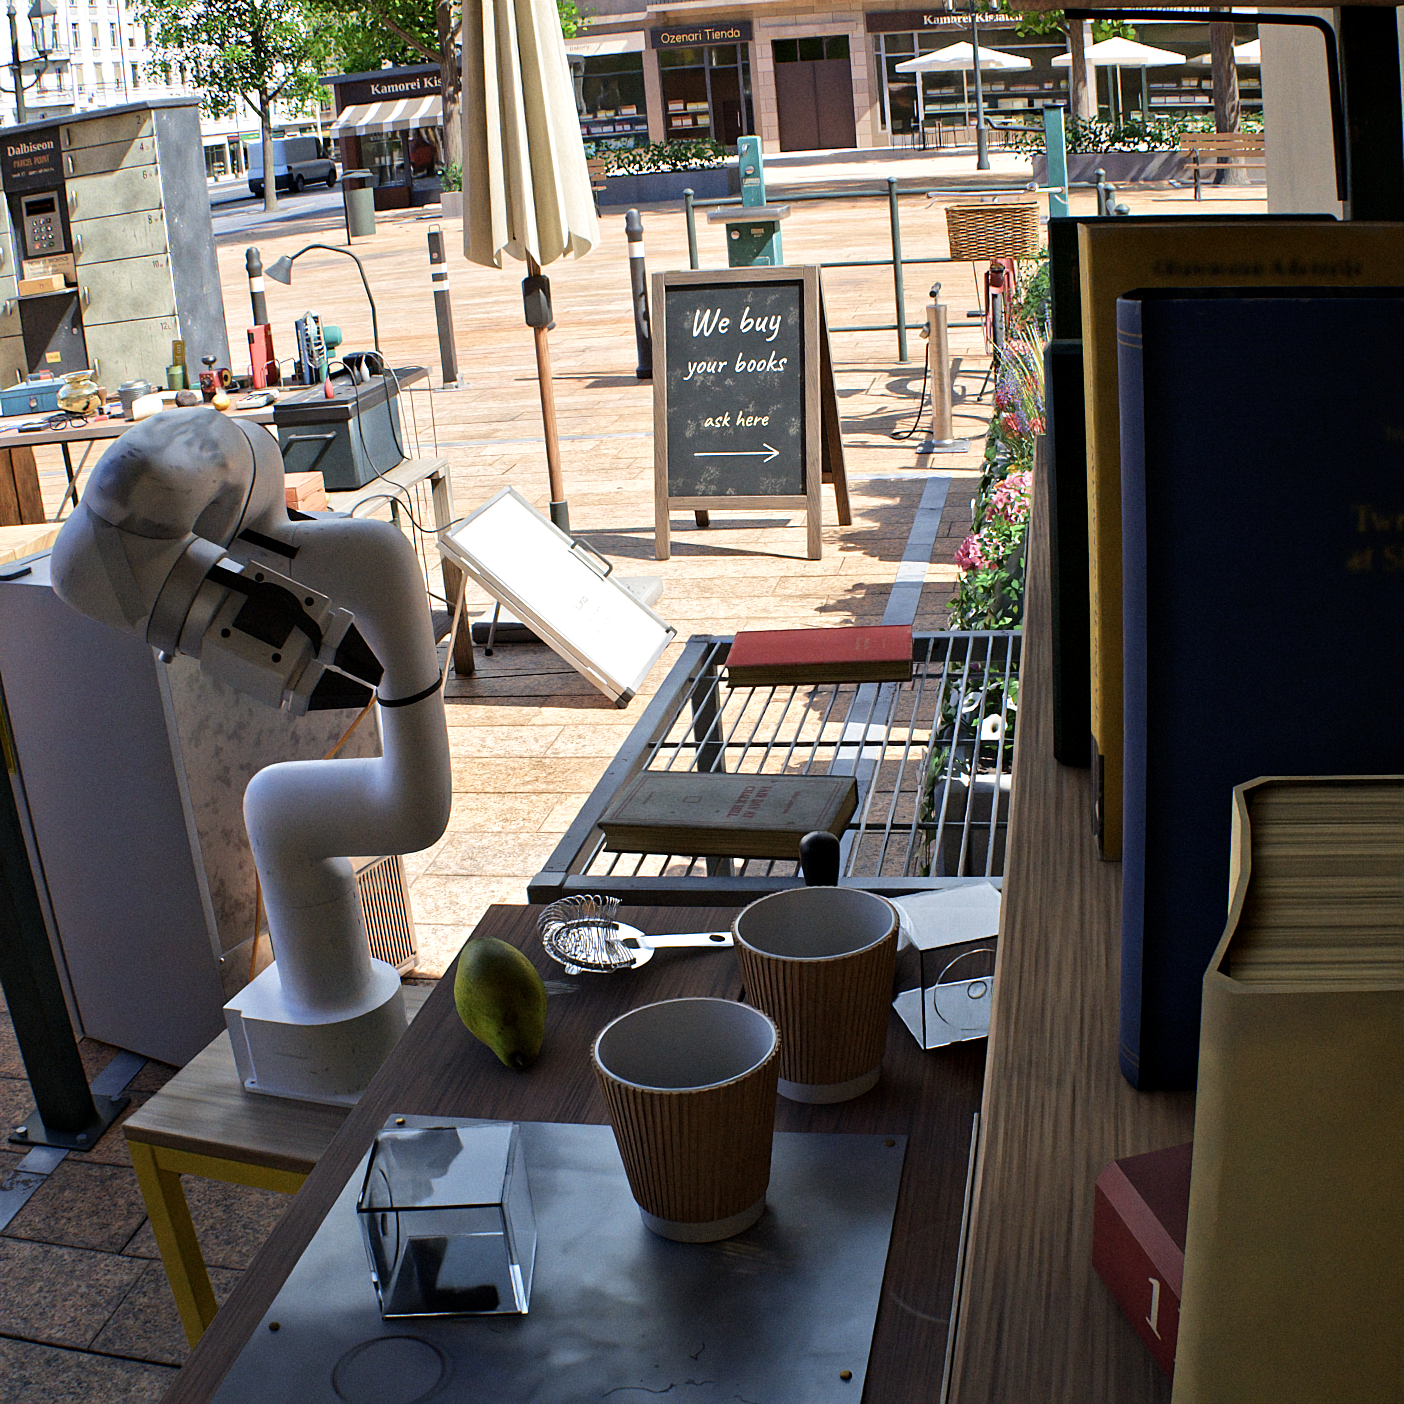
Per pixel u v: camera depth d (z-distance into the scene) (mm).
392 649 1302
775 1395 812
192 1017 2728
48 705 2647
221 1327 884
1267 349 345
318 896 1389
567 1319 880
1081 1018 447
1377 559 356
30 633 2611
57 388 5302
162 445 1064
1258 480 355
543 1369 842
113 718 2572
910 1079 1084
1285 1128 77
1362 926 81
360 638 1111
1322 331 342
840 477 5890
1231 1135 78
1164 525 363
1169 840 388
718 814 1440
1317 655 366
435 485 4577
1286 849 89
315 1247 952
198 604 1064
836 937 1111
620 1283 907
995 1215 370
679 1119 892
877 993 1044
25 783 2751
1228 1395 83
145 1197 1425
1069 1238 359
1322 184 1560
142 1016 2802
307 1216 983
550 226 4657
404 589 1300
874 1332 854
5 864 2474
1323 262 460
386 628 1296
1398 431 346
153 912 2684
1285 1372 82
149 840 2626
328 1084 1420
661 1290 899
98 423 4945
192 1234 1455
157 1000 2763
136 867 2667
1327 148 1509
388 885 3058
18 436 4918
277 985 1470
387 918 3015
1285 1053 76
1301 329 342
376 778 1358
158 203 9130
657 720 1752
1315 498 354
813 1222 947
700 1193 917
